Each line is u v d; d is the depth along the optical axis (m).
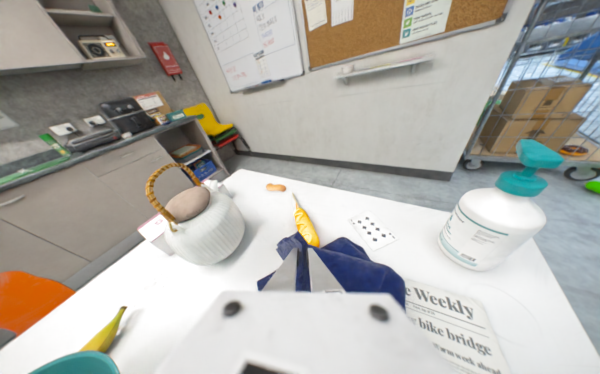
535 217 0.176
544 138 1.001
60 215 1.111
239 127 2.355
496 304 0.212
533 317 0.196
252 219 0.447
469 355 0.181
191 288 0.326
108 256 1.375
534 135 0.984
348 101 1.322
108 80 1.540
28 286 0.454
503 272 0.236
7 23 0.992
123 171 1.337
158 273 0.373
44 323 0.337
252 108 1.972
